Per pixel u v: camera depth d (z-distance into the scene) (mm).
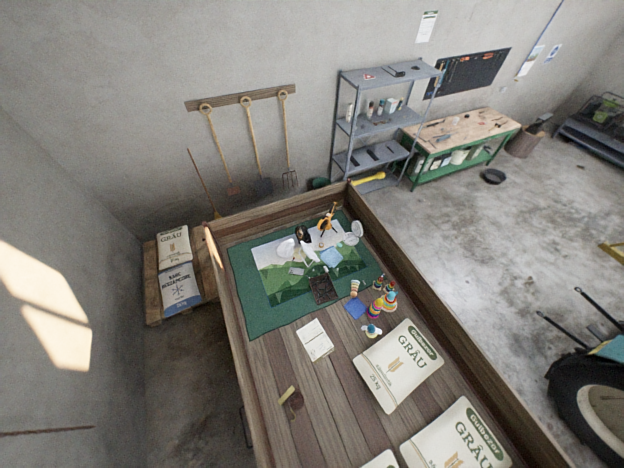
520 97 4773
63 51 1827
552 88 5018
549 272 3383
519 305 3081
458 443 1550
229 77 2413
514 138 4946
